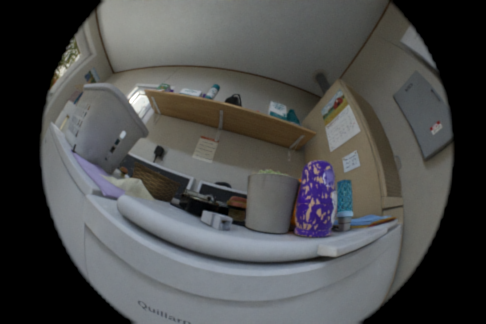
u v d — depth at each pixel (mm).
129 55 939
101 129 194
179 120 930
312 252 84
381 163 343
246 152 927
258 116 771
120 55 863
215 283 54
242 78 1376
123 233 51
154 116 832
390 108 517
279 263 84
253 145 967
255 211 152
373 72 652
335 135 663
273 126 825
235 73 1407
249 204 166
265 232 141
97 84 168
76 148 119
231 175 824
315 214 118
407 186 303
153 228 70
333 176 140
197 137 897
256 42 1074
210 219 112
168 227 75
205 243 76
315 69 1259
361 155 434
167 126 882
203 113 834
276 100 1297
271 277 63
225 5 661
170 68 1268
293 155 1005
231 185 793
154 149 773
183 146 840
